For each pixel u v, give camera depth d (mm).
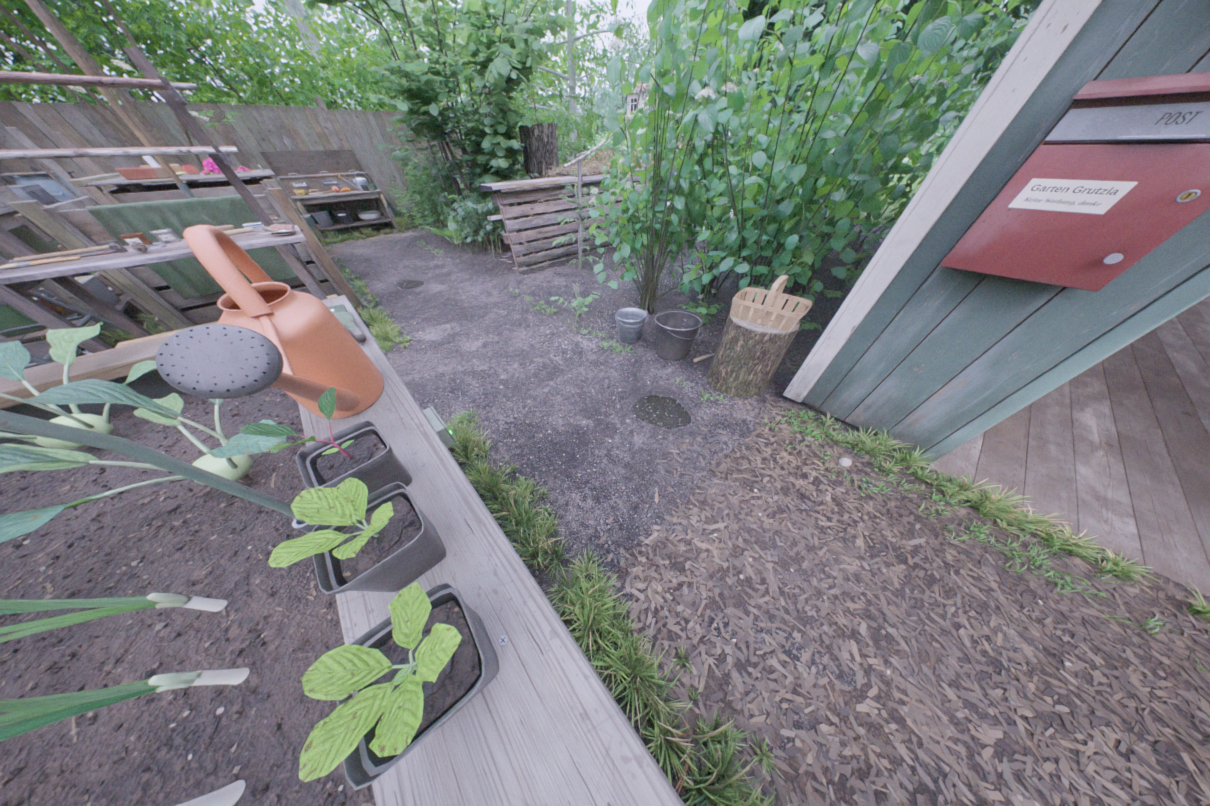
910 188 2679
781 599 876
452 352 1968
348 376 392
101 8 3378
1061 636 799
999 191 773
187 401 620
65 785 238
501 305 2529
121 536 387
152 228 1613
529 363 1853
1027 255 731
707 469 1232
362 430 314
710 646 799
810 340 1999
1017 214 712
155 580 345
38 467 326
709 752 662
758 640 807
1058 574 906
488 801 170
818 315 2280
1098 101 584
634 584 914
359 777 137
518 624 232
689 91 1659
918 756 650
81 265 1215
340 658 147
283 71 7915
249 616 323
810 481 1178
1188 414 1413
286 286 369
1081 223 659
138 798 235
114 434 540
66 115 3097
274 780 245
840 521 1054
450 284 2941
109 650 299
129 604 268
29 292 1708
